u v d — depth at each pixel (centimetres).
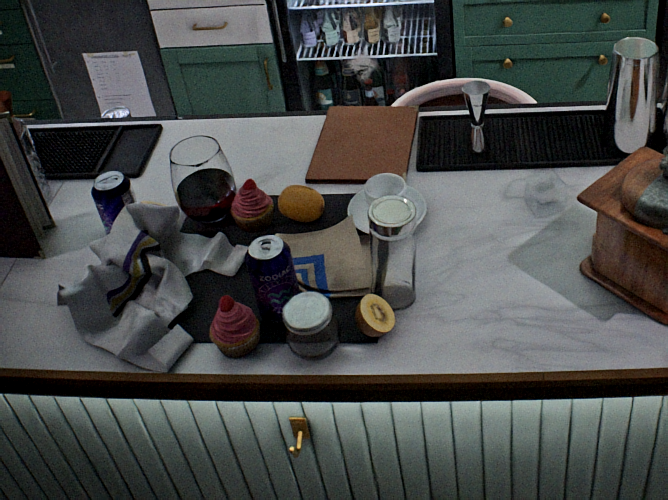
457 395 99.1
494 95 238.3
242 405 112.8
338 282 112.0
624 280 106.8
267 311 104.7
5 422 118.5
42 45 277.8
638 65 122.9
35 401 114.9
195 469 122.6
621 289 107.4
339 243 118.7
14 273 117.9
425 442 116.5
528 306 107.2
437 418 112.3
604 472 119.0
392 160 134.3
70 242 123.2
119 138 146.2
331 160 135.4
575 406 110.2
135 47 282.2
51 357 103.9
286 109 293.2
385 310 104.6
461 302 108.6
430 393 99.1
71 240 123.6
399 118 144.5
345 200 127.7
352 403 111.2
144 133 147.1
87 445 120.5
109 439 119.2
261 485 124.2
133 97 293.6
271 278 101.2
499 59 277.4
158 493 127.4
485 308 107.5
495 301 108.4
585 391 97.9
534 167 131.6
